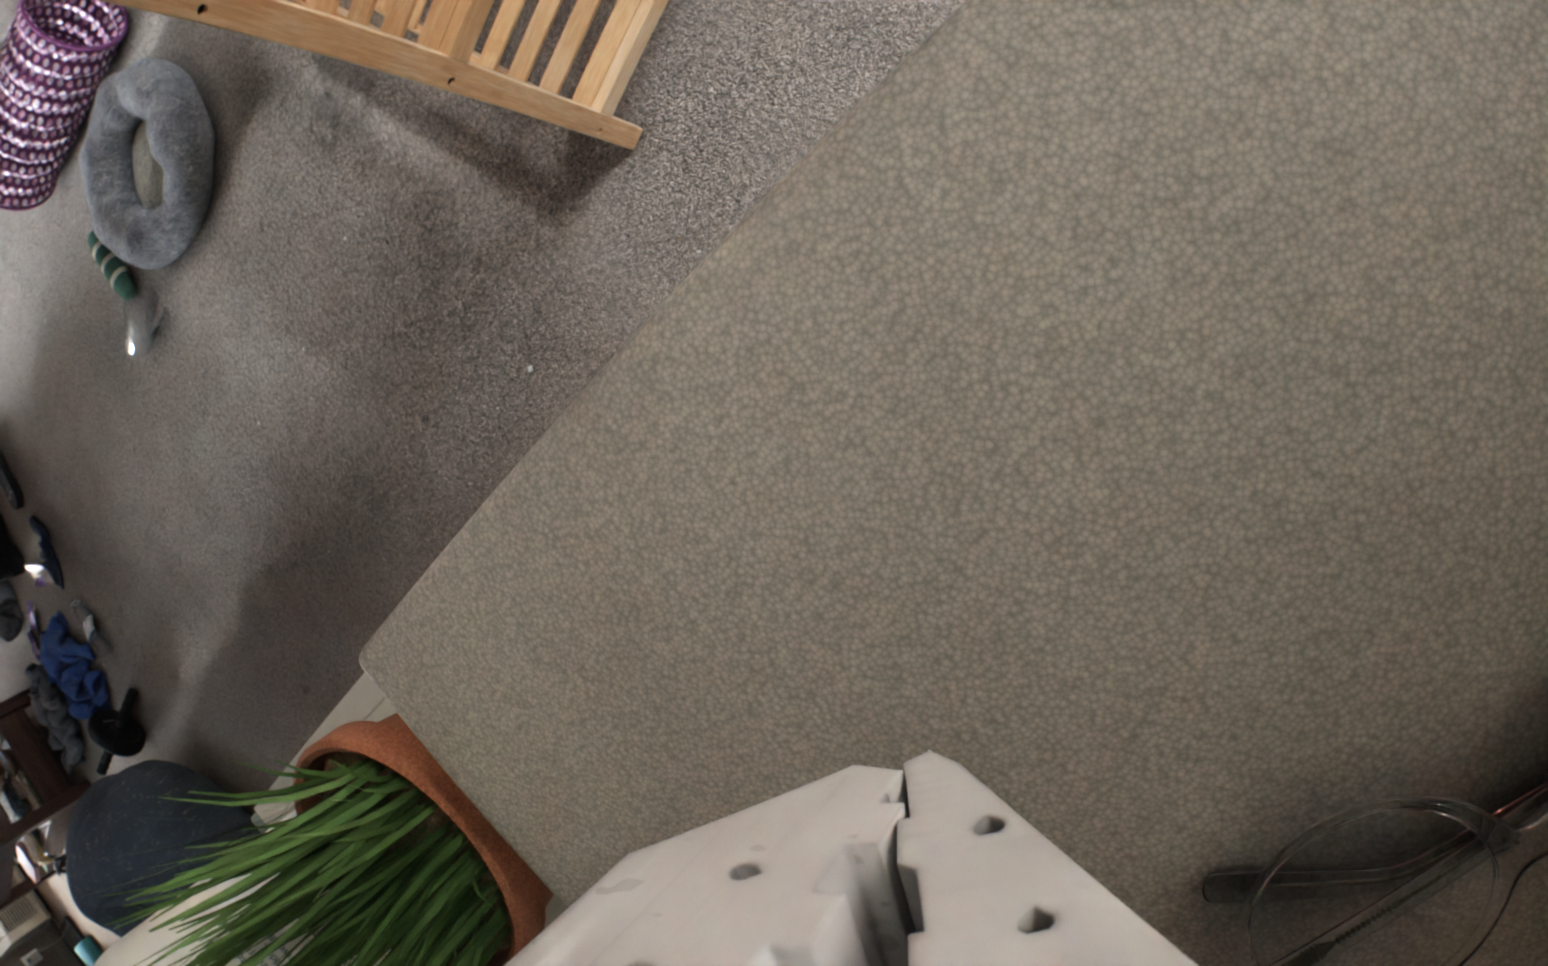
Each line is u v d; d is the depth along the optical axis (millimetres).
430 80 744
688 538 188
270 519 1639
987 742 178
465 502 1428
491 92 829
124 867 1725
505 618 214
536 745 224
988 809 52
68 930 3410
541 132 1184
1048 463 158
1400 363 131
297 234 1400
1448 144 118
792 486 176
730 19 1049
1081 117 138
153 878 1736
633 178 1159
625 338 1234
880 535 173
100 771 2078
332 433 1500
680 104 1106
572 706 215
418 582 224
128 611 2001
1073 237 145
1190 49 129
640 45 995
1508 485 129
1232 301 139
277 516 1627
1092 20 133
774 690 192
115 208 1430
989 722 177
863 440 168
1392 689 146
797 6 1017
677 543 190
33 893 3379
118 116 1362
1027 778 178
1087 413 153
